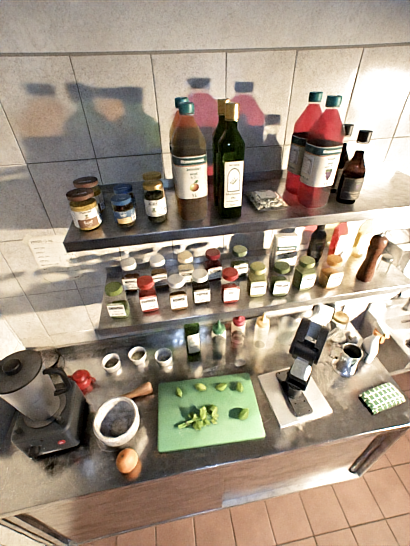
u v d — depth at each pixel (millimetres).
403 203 810
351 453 1319
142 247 1076
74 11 654
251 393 1156
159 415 1093
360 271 1026
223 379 1209
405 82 875
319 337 854
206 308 949
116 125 809
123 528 1339
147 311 935
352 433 1038
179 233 720
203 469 965
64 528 1169
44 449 967
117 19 674
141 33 696
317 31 756
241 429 1044
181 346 1370
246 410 1082
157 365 1288
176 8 680
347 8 738
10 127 769
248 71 784
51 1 639
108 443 947
